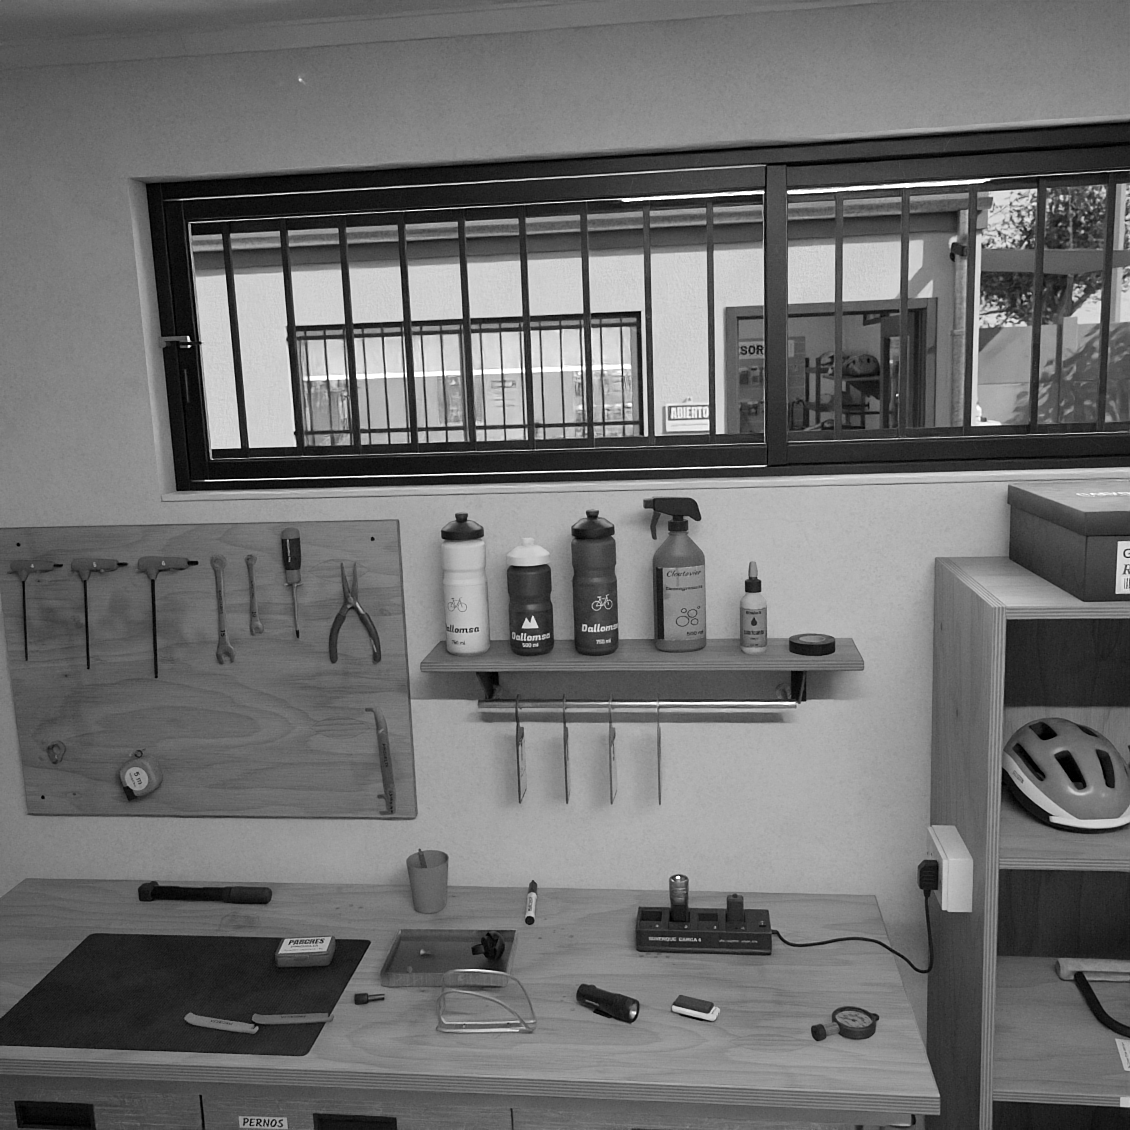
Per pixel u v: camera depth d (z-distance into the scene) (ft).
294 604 6.560
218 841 7.025
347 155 6.189
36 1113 5.580
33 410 6.672
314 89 6.148
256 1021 5.420
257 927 6.397
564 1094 4.957
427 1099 5.157
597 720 6.587
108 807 7.010
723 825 6.606
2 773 7.124
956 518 6.136
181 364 6.736
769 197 6.166
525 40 5.971
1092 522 4.853
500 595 6.524
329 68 6.119
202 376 6.756
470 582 6.133
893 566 6.222
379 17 5.936
